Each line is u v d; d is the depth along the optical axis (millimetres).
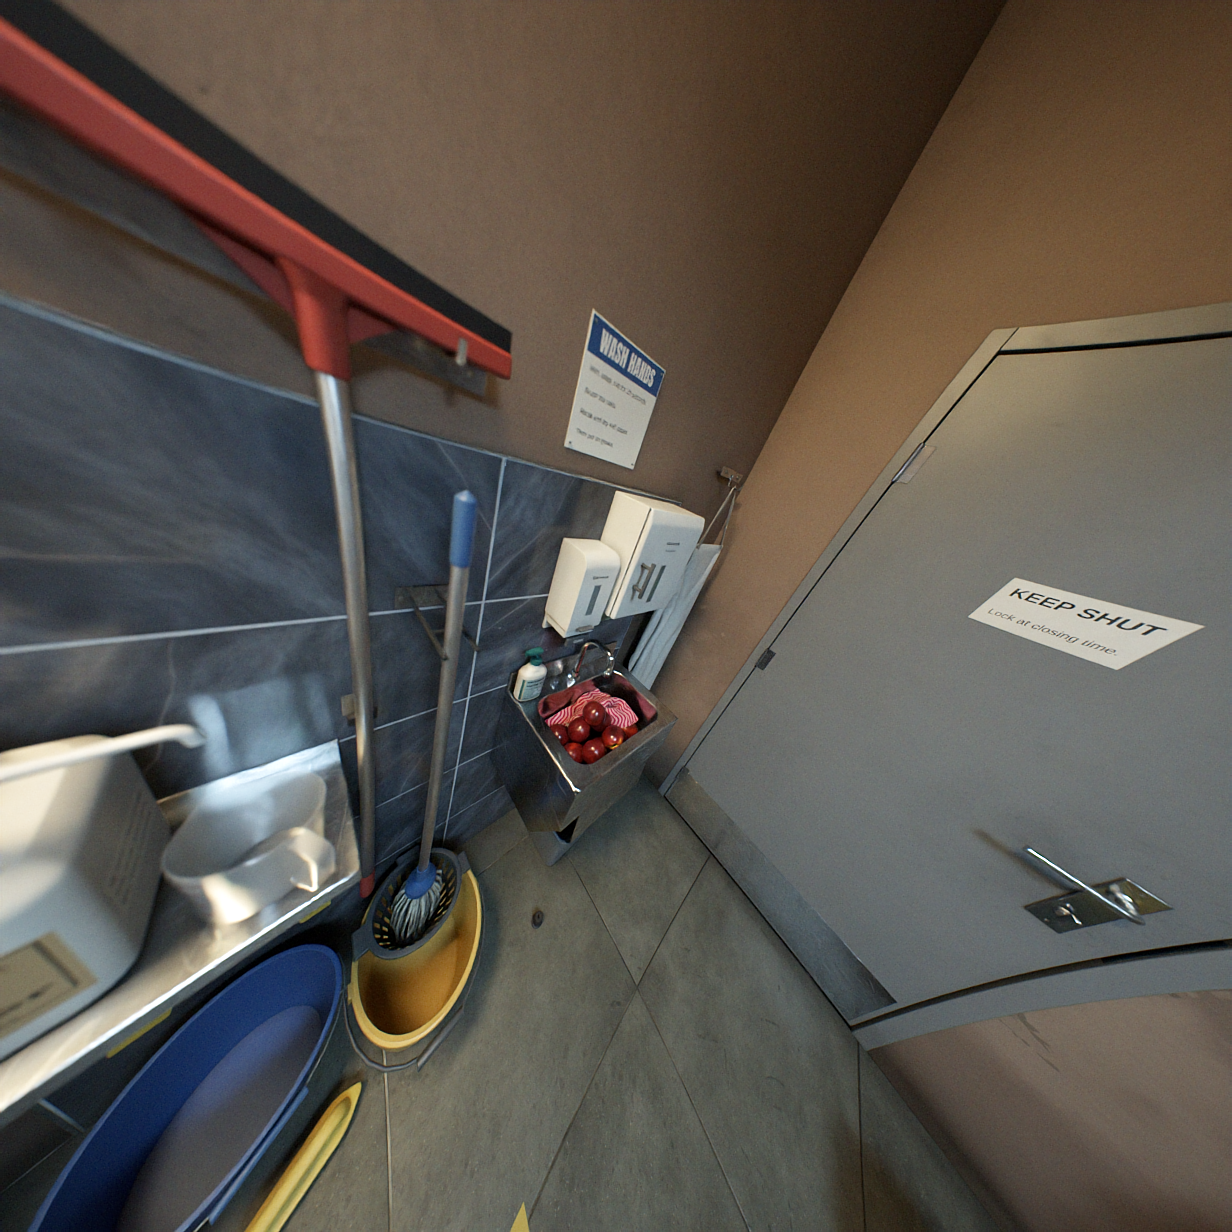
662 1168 898
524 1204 817
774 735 1245
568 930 1146
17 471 301
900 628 950
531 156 390
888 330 906
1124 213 713
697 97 476
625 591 769
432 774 637
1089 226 732
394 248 354
